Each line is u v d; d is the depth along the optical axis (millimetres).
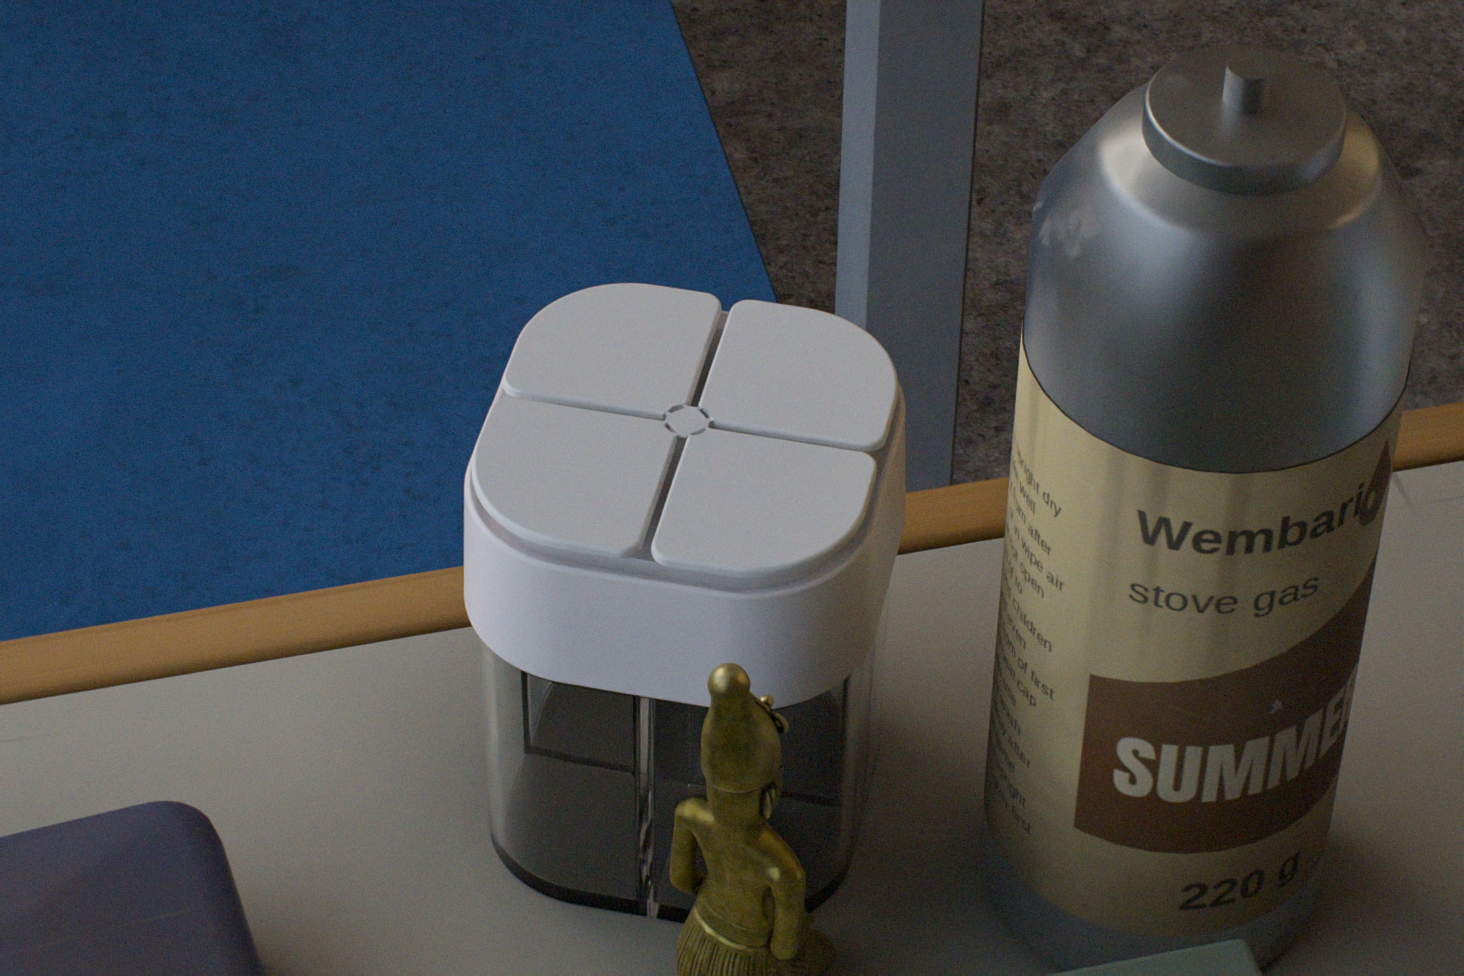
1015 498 689
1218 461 645
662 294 741
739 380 723
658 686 707
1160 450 646
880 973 747
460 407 1793
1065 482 666
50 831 724
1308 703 695
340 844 770
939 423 1515
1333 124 632
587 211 1900
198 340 1825
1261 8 2428
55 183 1911
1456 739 795
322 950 750
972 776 786
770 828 699
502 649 714
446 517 1738
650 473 704
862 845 771
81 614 1690
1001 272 2234
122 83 1972
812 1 2427
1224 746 693
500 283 1859
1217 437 642
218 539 1725
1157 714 688
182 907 710
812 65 2378
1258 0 2434
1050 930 740
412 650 810
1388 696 804
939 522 840
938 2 1373
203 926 706
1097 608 677
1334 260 629
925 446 1522
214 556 1717
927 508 843
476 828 773
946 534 838
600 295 741
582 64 1988
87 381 1803
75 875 715
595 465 705
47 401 1792
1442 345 2191
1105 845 715
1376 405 651
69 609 1692
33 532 1727
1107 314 636
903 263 1454
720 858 703
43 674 803
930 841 772
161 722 794
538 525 694
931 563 831
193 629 813
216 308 1842
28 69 1979
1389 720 799
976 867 767
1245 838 713
